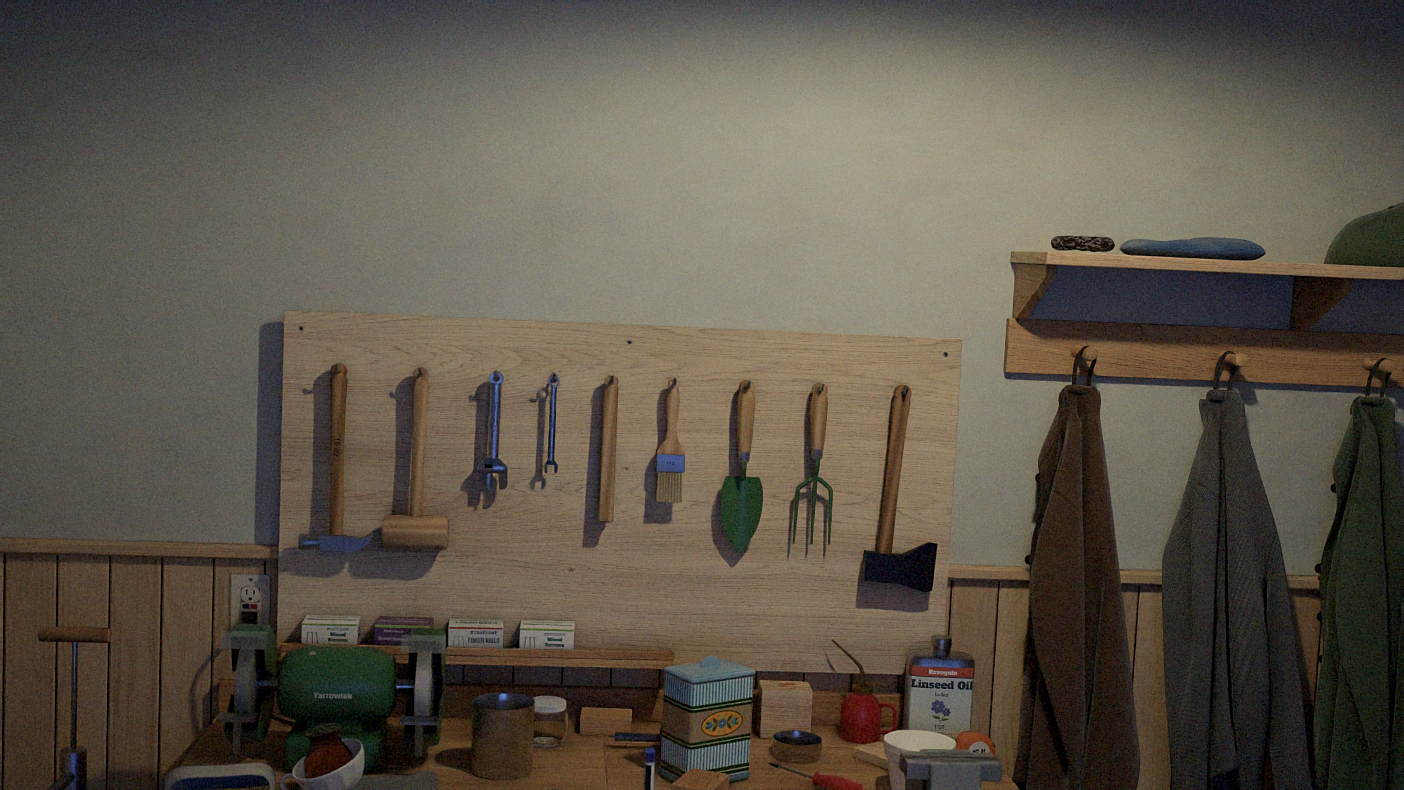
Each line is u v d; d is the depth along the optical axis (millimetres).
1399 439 3022
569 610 2872
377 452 2815
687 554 2880
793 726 2844
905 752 2396
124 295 2798
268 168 2798
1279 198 2957
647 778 2461
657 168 2855
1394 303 2995
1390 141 2964
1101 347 2935
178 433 2829
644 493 2863
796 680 2957
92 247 2786
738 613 2899
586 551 2864
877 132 2882
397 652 2777
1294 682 2814
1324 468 3015
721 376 2854
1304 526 3023
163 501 2838
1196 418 2985
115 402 2815
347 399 2802
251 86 2782
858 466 2891
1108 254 2718
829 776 2573
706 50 2842
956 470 2955
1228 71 2926
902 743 2563
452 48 2805
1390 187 2973
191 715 2869
